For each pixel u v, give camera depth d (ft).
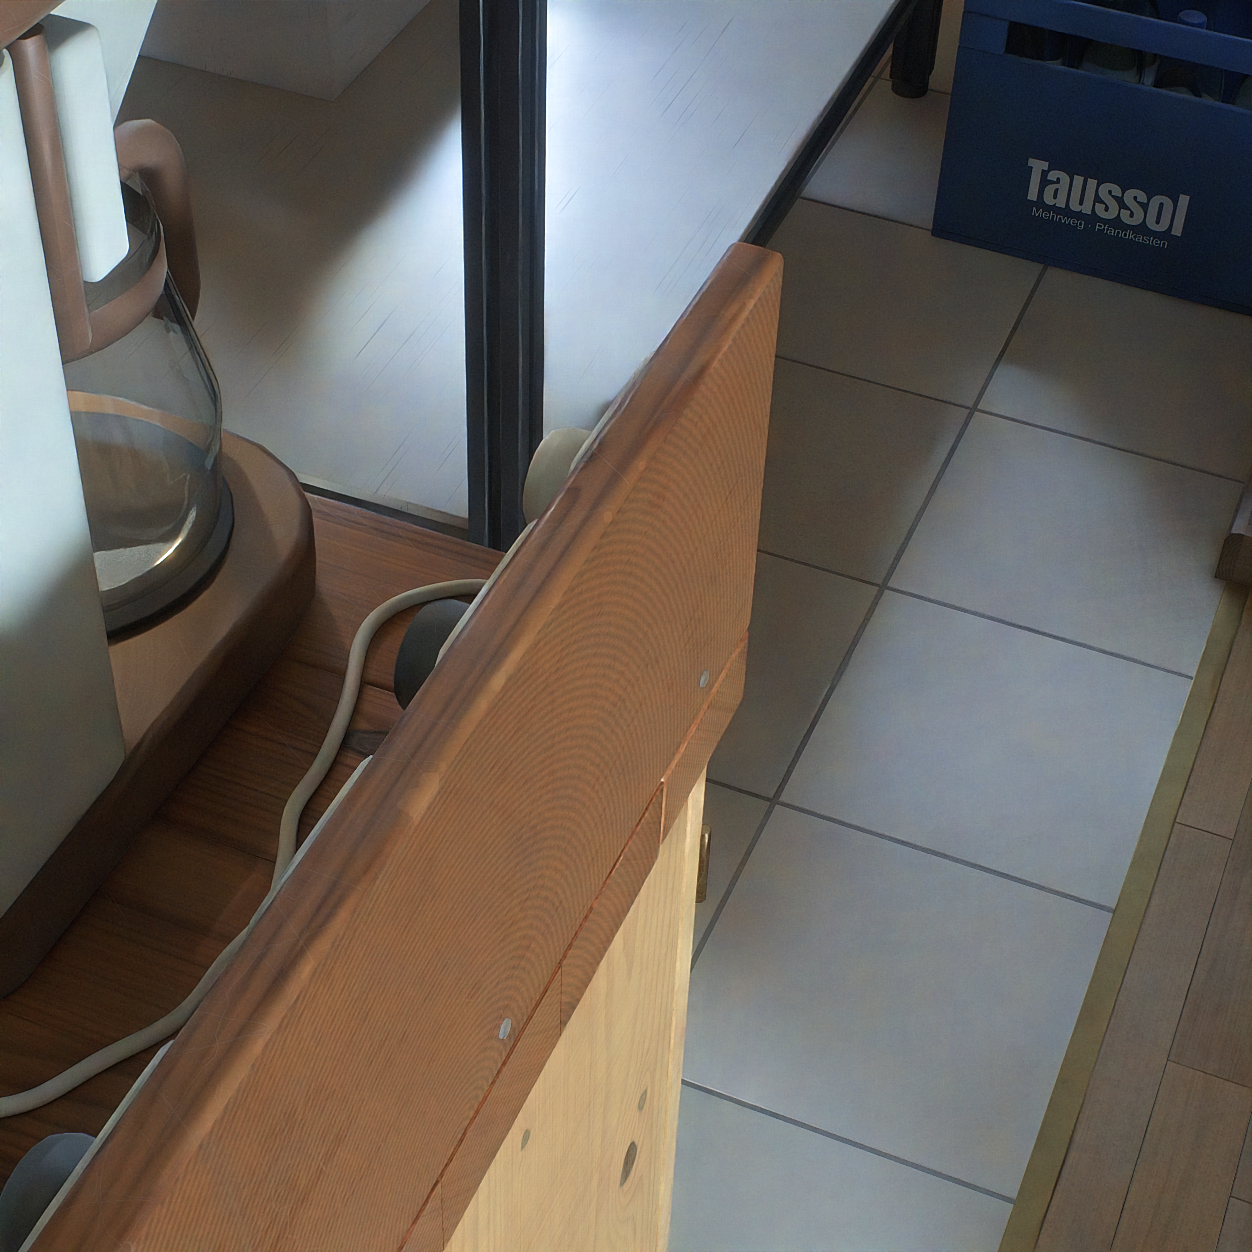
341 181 7.308
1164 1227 5.493
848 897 6.213
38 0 1.926
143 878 2.557
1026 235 8.409
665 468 2.305
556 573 2.114
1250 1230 5.495
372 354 6.645
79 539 2.250
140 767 2.521
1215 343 8.137
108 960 2.471
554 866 2.345
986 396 7.867
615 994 2.920
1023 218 8.368
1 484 2.089
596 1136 3.057
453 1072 2.217
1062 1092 5.764
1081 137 8.075
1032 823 6.432
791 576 7.158
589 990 2.783
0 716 2.206
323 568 2.943
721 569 2.652
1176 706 6.792
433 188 7.296
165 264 2.542
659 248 7.091
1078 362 8.027
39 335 2.077
